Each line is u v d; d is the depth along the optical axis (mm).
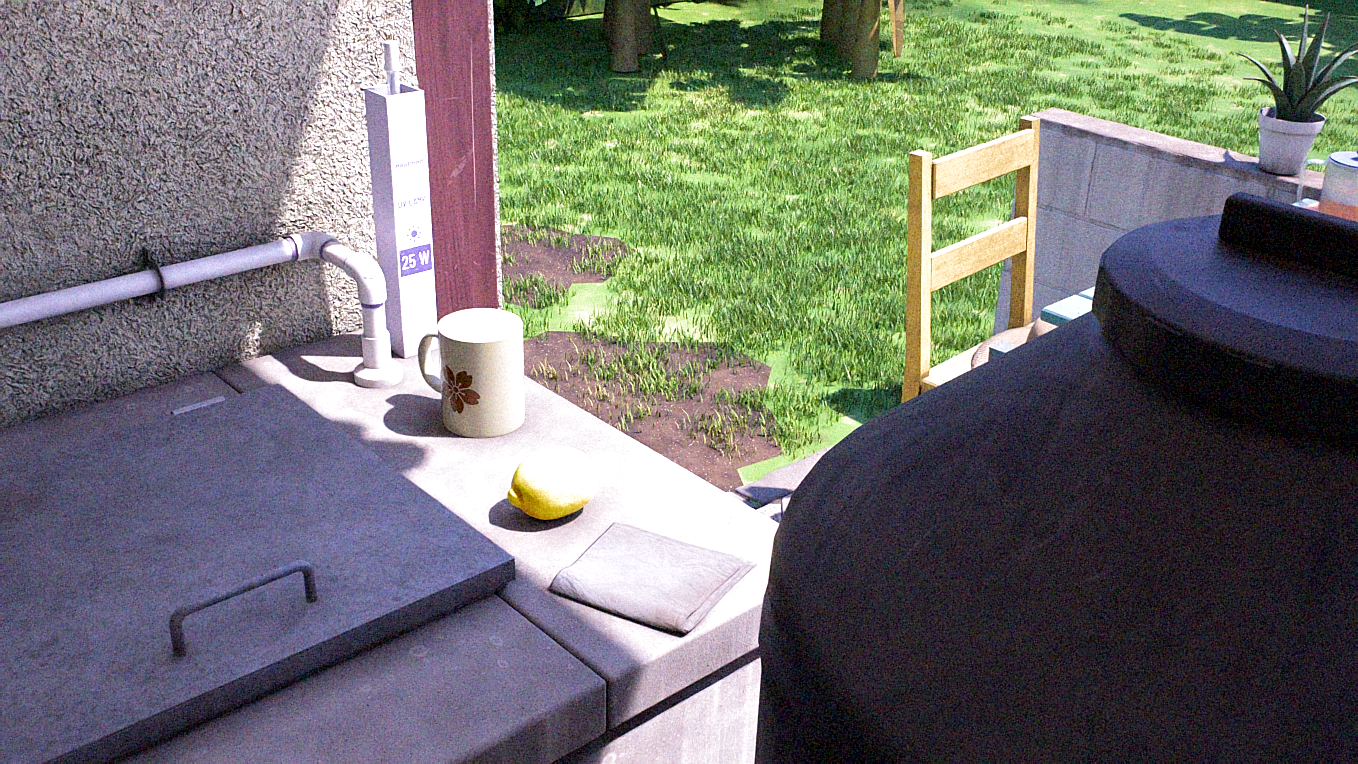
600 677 1142
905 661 693
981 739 647
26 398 1518
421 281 1672
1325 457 643
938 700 669
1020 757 633
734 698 1298
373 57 1656
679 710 1242
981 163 2445
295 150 1631
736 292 3980
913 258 2396
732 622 1231
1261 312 665
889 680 692
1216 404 676
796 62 6839
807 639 747
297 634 1124
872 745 680
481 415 1501
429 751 1051
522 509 1347
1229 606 626
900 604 717
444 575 1208
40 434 1492
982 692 659
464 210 1833
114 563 1209
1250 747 599
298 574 1203
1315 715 598
